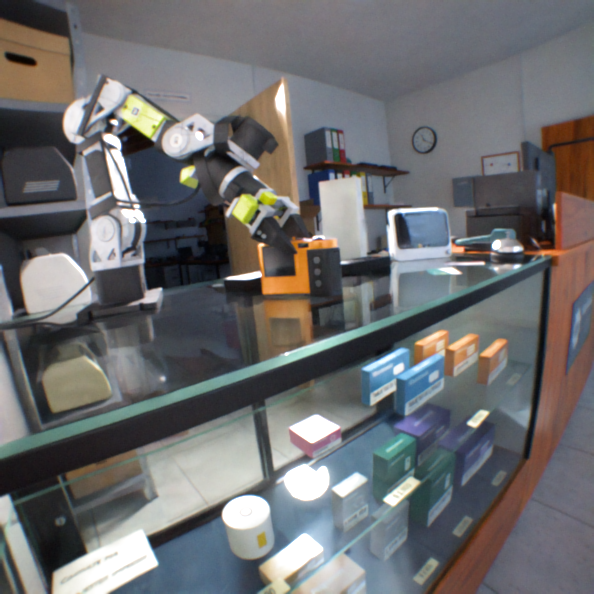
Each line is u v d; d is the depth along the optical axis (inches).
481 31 87.14
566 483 44.57
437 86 126.02
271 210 17.75
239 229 100.95
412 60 105.93
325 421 25.23
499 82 107.02
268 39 89.03
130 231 20.50
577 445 52.20
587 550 34.74
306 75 116.52
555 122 96.77
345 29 86.11
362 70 114.10
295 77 115.90
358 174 126.13
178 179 275.76
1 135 43.84
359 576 20.88
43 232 70.56
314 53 99.82
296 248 18.32
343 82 124.72
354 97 135.69
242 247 101.50
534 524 38.90
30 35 35.59
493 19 81.73
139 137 221.34
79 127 18.69
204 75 94.89
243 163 19.08
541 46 94.73
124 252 21.34
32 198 39.02
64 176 41.20
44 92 37.36
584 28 86.75
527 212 39.29
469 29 86.15
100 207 19.68
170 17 72.73
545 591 31.21
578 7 79.96
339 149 117.79
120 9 67.30
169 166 269.33
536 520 39.43
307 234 20.50
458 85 119.11
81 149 19.45
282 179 80.74
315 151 118.22
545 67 95.18
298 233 20.49
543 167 47.28
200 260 202.95
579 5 79.31
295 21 80.85
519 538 37.35
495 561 34.98
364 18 80.85
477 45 94.75
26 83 36.05
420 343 35.27
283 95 74.13
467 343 33.84
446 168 133.02
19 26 34.92
